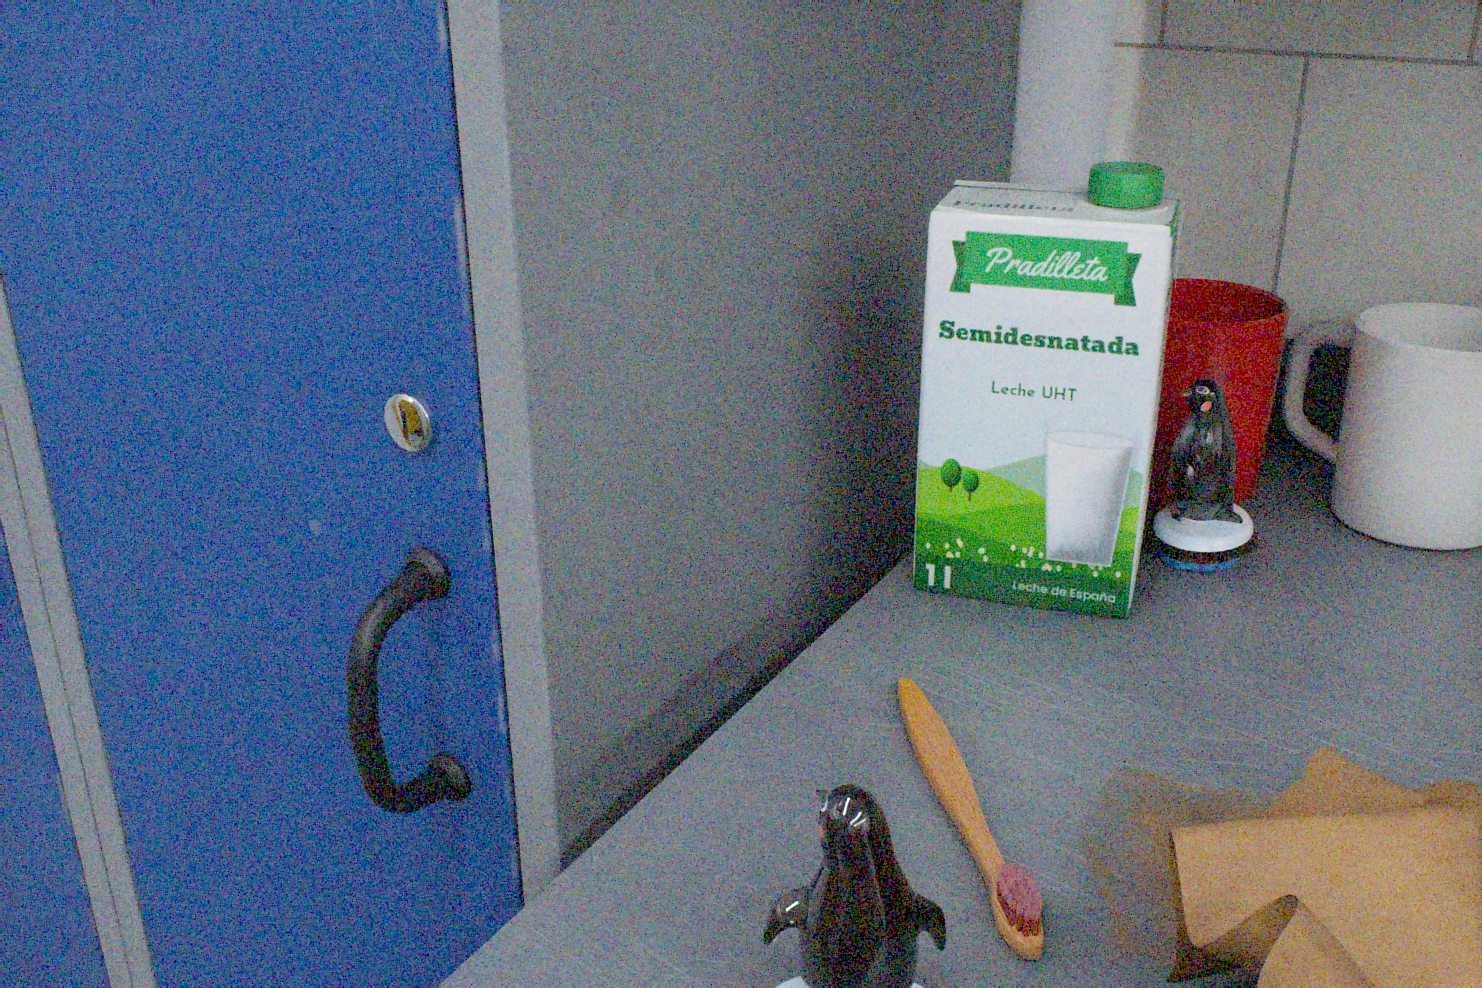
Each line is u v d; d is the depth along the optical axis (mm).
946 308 568
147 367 571
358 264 492
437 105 450
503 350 472
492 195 452
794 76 589
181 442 577
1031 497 587
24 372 616
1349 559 650
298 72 475
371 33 453
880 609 608
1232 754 507
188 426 571
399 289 486
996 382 573
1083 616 601
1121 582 590
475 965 411
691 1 514
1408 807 360
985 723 526
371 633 503
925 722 516
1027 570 601
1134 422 562
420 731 565
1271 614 602
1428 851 348
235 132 500
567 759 542
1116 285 544
